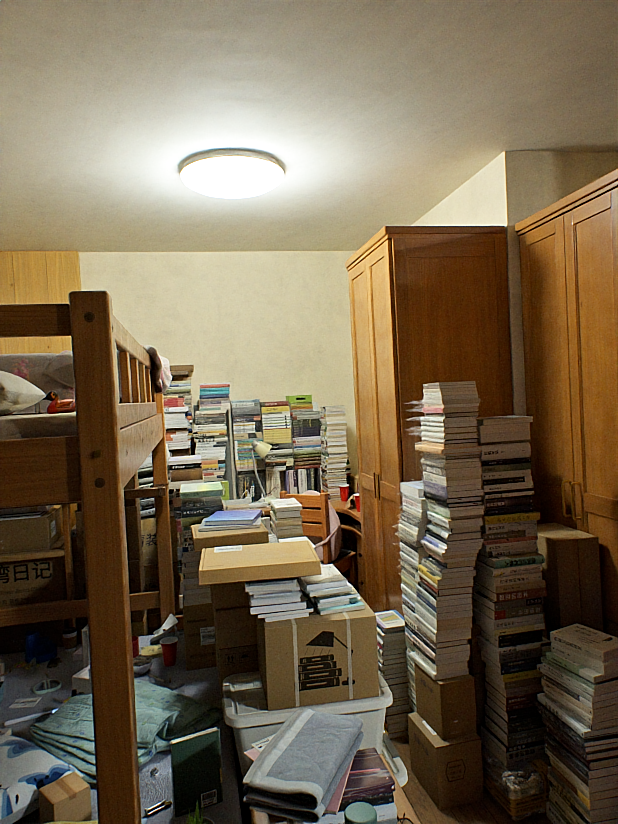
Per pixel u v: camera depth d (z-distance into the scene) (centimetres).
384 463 316.0
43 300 441.4
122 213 364.1
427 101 243.0
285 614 201.9
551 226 272.4
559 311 269.7
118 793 117.4
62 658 293.3
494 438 239.4
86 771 198.3
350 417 490.3
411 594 262.7
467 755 229.3
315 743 148.5
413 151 292.6
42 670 281.4
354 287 353.1
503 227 299.8
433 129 269.3
